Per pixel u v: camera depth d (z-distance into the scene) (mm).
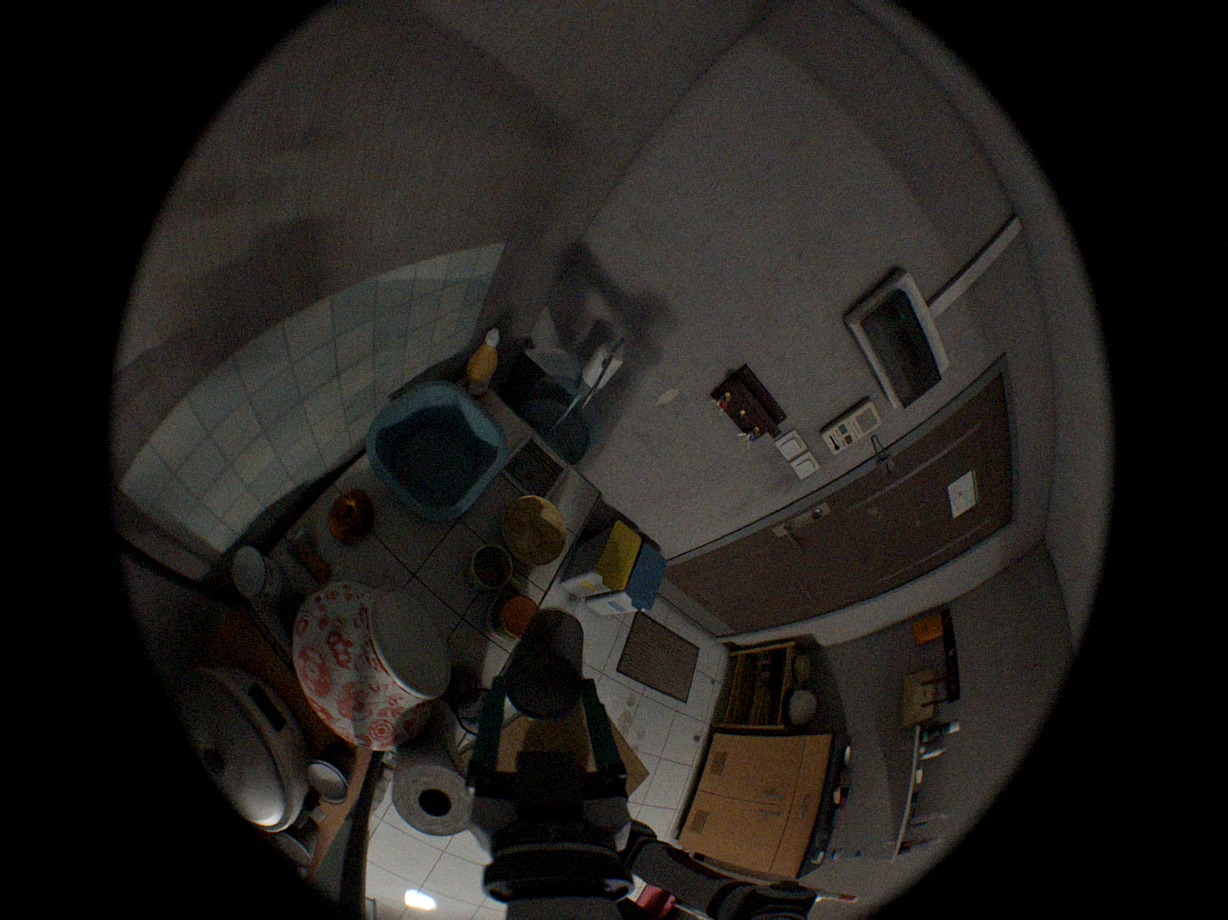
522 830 65
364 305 305
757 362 802
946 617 816
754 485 1045
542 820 74
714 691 1629
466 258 443
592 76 262
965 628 662
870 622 1195
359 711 185
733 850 622
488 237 449
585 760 505
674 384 956
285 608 266
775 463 959
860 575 1057
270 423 235
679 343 871
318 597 239
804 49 222
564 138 367
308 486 386
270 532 307
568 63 214
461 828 160
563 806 79
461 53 118
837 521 970
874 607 1122
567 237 707
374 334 364
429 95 143
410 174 217
